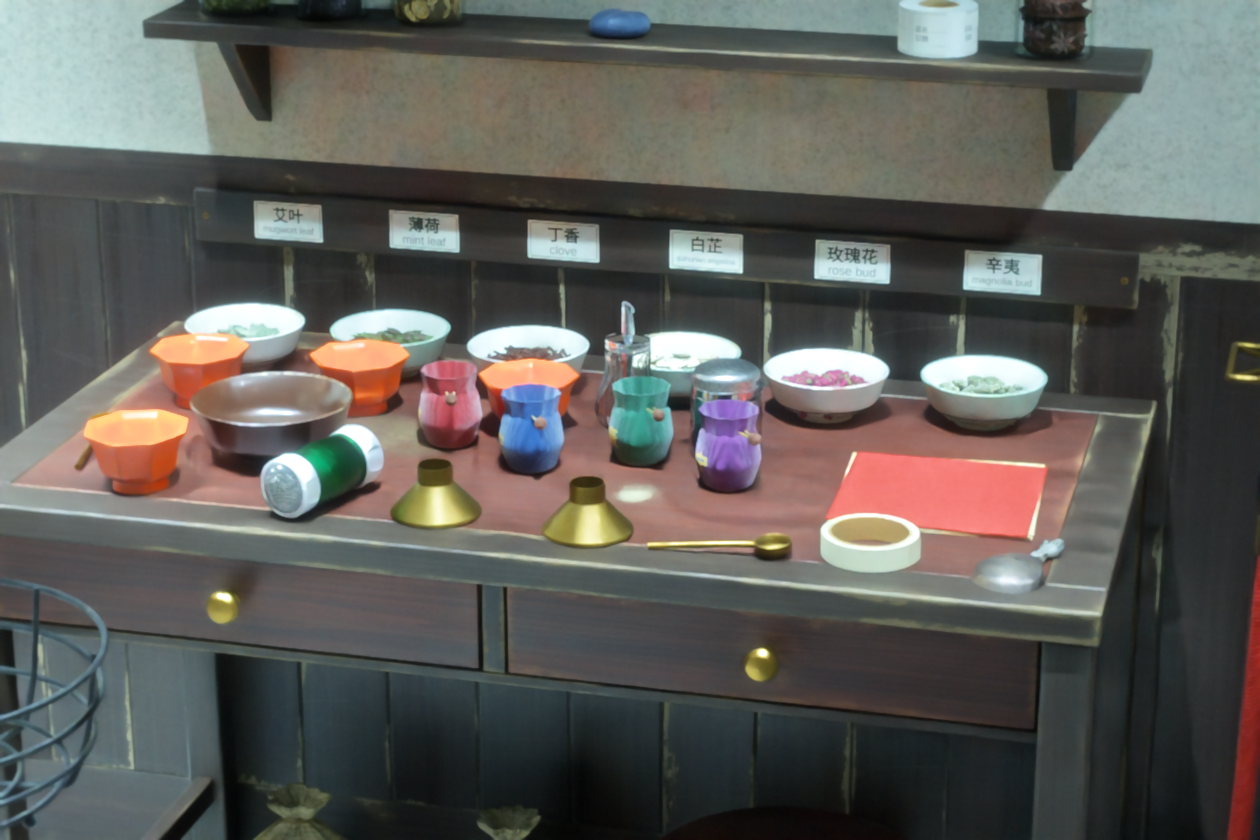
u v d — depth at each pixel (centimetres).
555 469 293.7
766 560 270.0
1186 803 331.5
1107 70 293.3
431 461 281.7
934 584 264.4
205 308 343.0
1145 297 313.0
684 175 321.9
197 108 334.6
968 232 315.6
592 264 326.9
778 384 304.6
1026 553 271.8
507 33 311.1
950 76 297.0
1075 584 264.4
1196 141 305.8
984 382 309.9
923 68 297.5
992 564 265.2
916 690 266.9
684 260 323.8
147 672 362.2
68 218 343.7
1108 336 315.5
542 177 326.3
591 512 274.0
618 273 327.9
